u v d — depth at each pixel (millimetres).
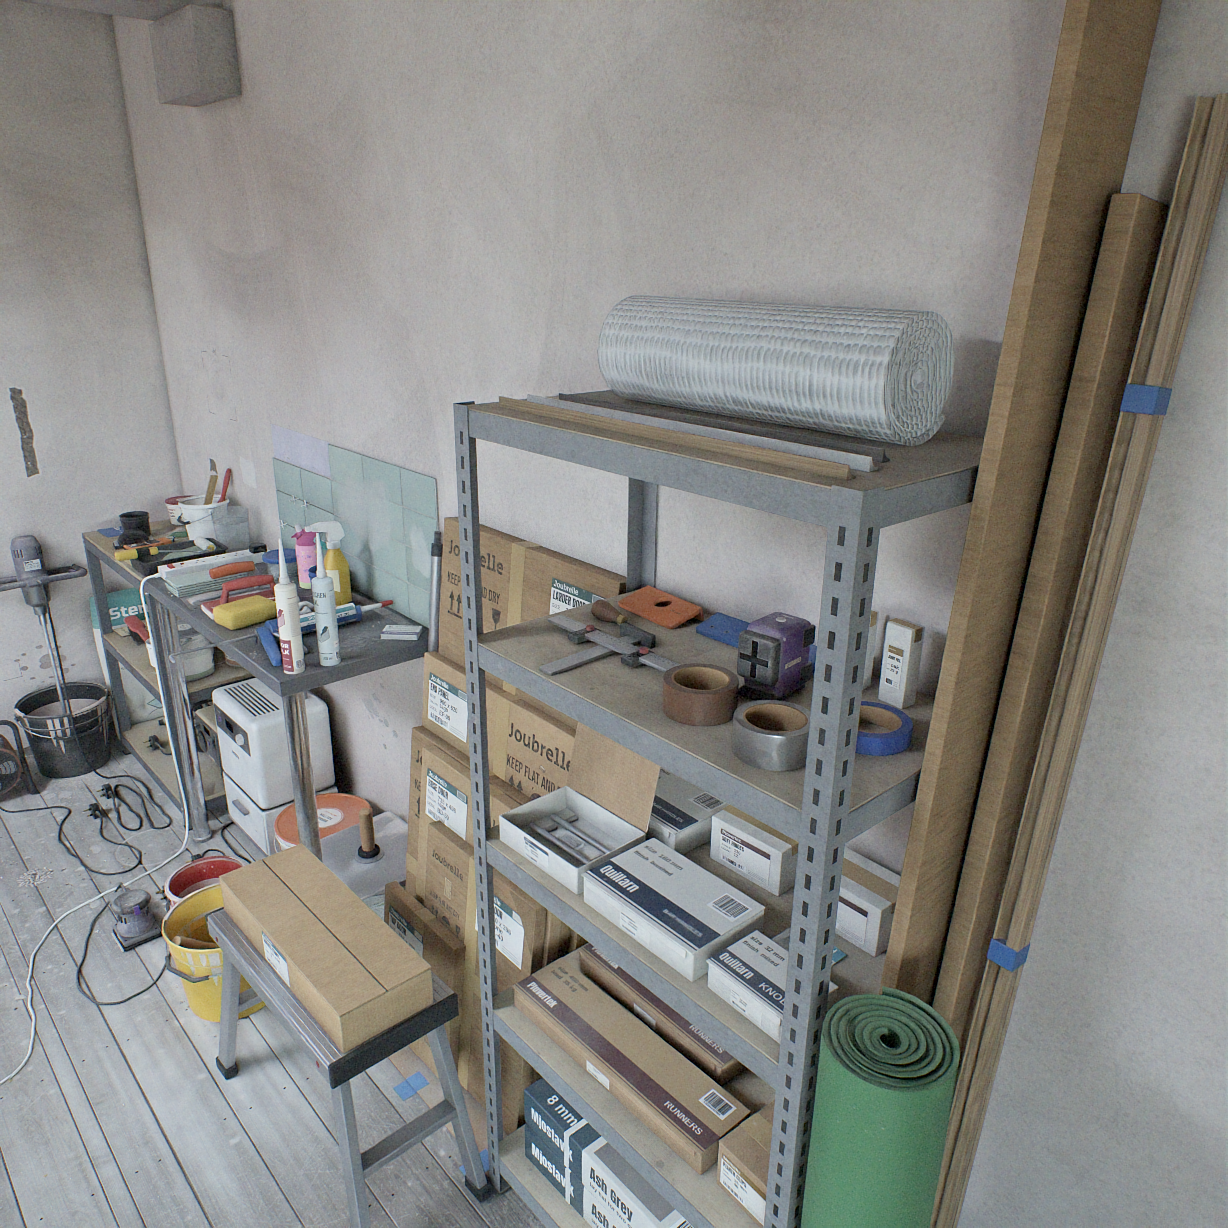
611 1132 1607
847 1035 1095
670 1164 1538
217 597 2721
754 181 1448
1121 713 1212
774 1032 1281
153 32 2742
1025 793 1235
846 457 1069
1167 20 1012
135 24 3112
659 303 1521
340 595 2627
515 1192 2015
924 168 1246
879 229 1312
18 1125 2154
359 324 2451
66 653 3699
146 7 2559
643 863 1563
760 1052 1268
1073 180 982
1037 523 1143
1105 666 1214
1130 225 1003
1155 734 1187
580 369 1845
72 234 3343
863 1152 1065
